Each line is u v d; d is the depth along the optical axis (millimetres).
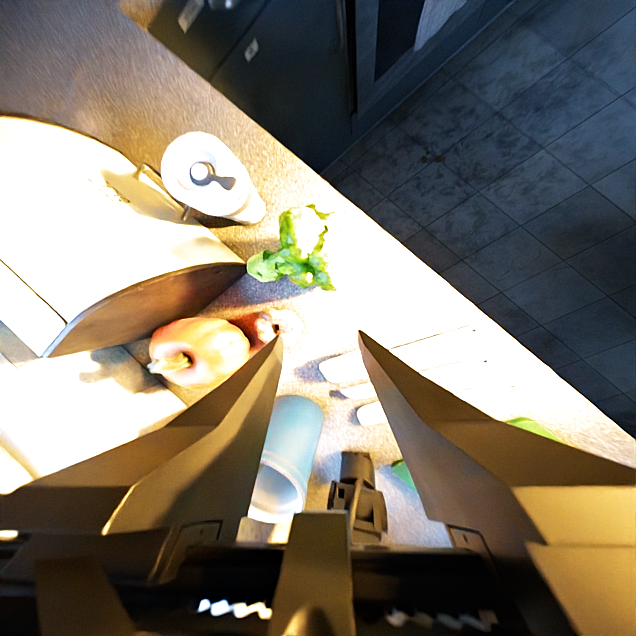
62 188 247
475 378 310
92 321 234
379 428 364
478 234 1008
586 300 964
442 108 941
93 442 318
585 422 288
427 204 1031
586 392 1040
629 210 869
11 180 236
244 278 364
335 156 1052
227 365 319
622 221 881
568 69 826
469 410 50
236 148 321
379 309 321
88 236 235
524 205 945
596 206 890
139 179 324
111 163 309
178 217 313
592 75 815
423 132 975
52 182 247
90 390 368
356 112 806
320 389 375
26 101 393
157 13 363
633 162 838
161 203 312
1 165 238
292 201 318
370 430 369
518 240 977
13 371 319
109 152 329
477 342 299
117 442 338
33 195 236
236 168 225
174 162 230
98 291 224
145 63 326
